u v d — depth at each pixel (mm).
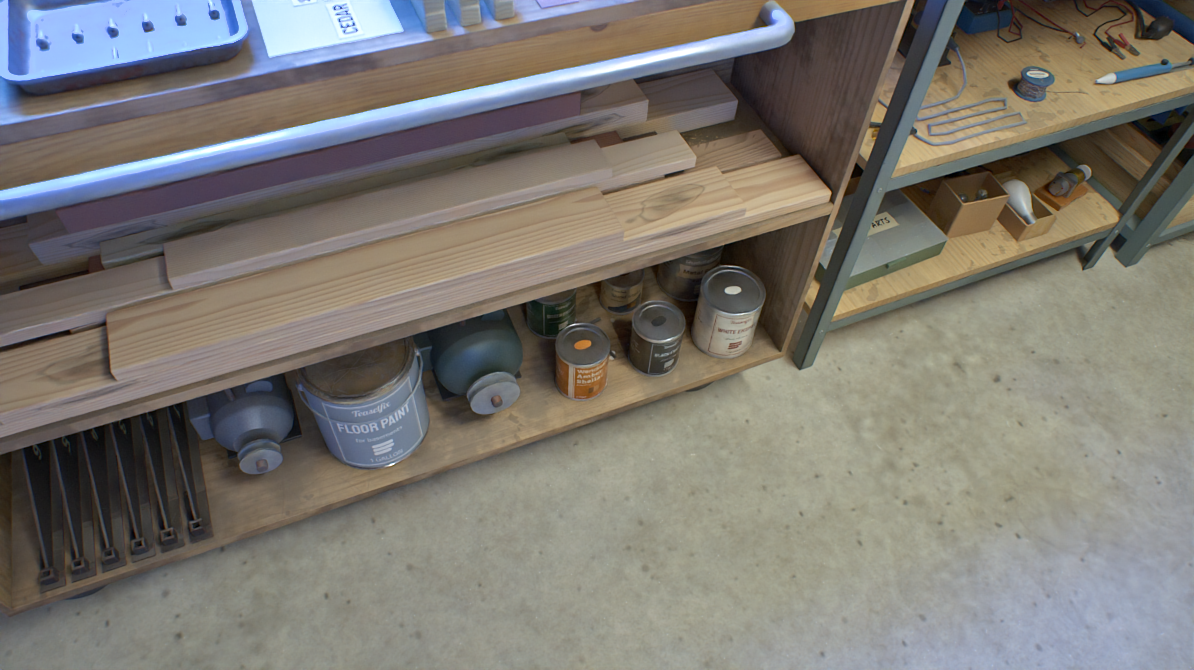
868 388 1603
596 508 1424
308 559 1345
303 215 1022
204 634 1264
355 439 1219
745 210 1126
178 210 1021
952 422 1562
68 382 903
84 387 900
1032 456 1522
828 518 1429
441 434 1335
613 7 790
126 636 1256
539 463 1473
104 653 1239
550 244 1036
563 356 1321
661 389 1407
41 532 1164
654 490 1449
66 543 1194
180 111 696
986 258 1624
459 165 1119
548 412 1369
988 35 1480
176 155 675
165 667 1231
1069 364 1659
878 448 1520
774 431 1534
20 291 954
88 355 926
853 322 1564
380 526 1386
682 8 823
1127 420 1580
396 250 1019
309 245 995
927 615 1329
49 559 1163
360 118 714
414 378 1215
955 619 1327
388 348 1202
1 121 648
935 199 1653
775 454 1504
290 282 980
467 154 1137
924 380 1620
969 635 1312
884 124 1181
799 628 1309
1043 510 1454
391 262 1006
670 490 1451
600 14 790
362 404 1150
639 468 1475
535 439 1350
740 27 870
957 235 1653
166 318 939
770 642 1293
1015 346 1682
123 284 967
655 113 1237
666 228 1089
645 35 830
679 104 1253
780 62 1207
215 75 695
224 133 727
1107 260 1847
